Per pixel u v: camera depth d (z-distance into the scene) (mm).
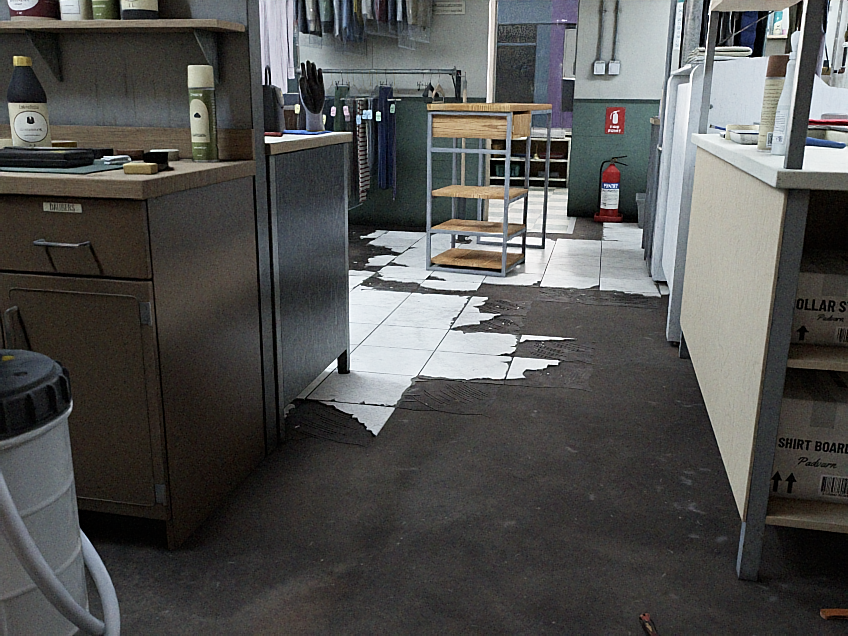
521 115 4731
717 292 2355
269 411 2383
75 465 1867
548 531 1995
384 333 3636
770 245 1671
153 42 2142
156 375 1760
